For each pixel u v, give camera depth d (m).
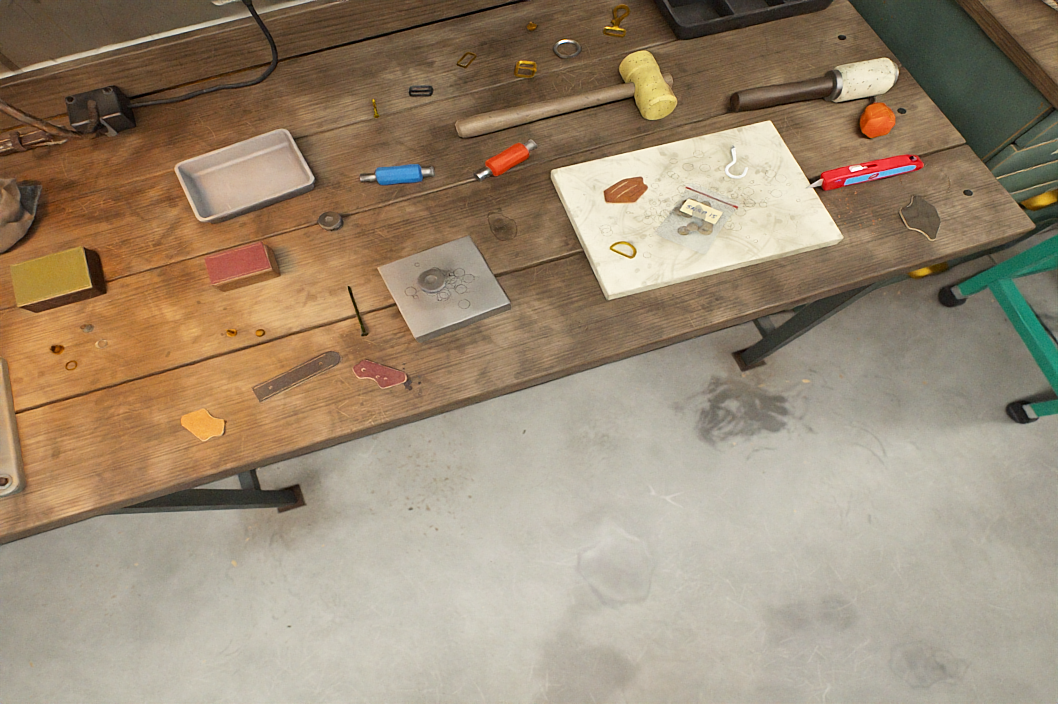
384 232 0.732
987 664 1.311
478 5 0.837
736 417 1.506
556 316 0.690
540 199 0.742
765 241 0.694
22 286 0.688
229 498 1.147
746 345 1.567
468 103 0.793
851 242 0.713
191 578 1.408
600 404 1.525
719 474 1.460
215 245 0.732
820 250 0.710
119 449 0.651
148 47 0.748
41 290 0.686
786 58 0.806
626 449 1.486
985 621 1.339
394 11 0.805
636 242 0.697
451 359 0.676
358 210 0.743
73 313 0.706
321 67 0.820
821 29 0.822
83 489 0.637
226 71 0.816
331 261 0.721
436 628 1.361
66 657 1.358
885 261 0.704
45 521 0.628
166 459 0.646
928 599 1.357
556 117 0.783
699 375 1.544
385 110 0.793
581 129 0.775
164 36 0.757
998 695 1.290
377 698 1.317
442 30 0.836
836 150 0.756
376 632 1.361
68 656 1.358
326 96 0.803
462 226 0.732
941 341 1.559
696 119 0.777
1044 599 1.351
